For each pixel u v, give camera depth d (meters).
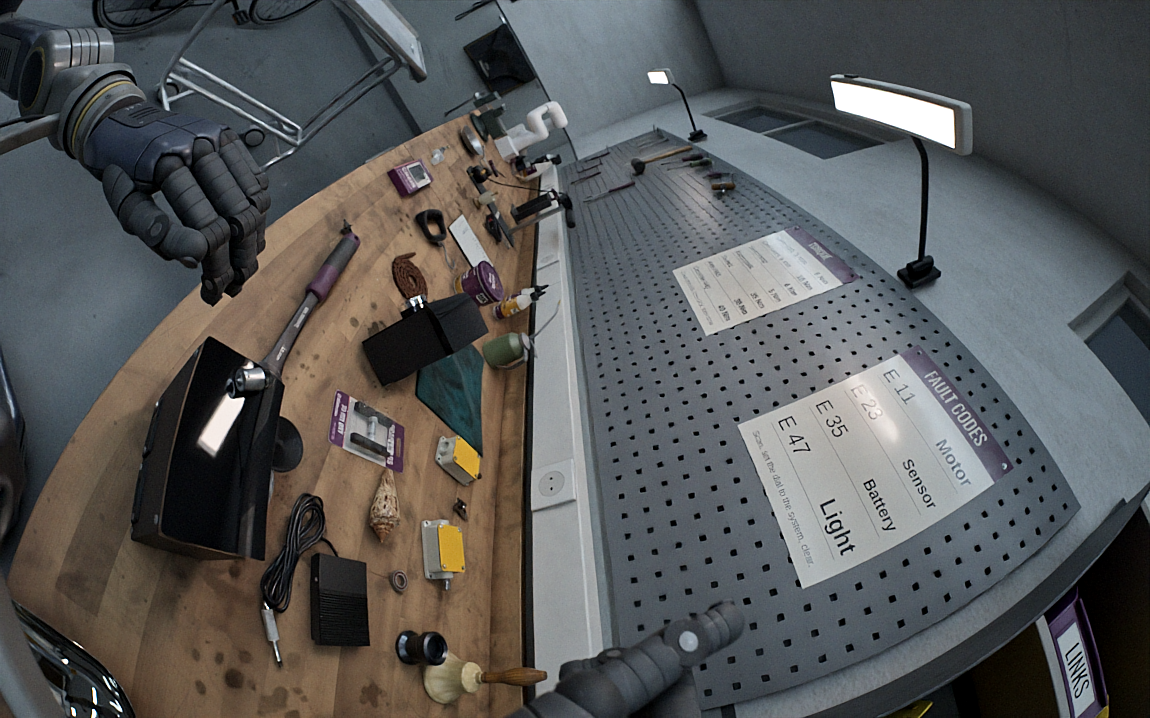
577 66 2.774
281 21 1.297
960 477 0.375
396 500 0.454
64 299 0.404
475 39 2.527
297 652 0.250
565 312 1.060
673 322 0.892
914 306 0.603
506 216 1.586
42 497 0.078
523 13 2.407
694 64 2.759
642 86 2.914
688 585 0.487
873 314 0.645
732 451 0.607
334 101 1.205
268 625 0.232
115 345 0.579
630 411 0.764
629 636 0.466
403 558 0.455
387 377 0.539
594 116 3.098
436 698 0.365
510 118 3.059
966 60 0.609
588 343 0.971
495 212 1.430
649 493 0.622
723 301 0.866
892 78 1.062
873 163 1.045
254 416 0.206
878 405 0.525
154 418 0.190
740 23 1.976
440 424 0.665
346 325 0.516
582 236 1.455
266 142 1.321
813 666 0.330
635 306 0.997
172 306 0.805
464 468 0.628
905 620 0.305
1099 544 0.111
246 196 0.150
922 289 0.634
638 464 0.671
